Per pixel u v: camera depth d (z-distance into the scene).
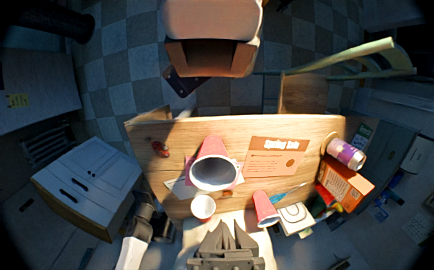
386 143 0.544
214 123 0.255
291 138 0.289
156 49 0.736
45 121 0.605
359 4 0.500
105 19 0.533
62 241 0.470
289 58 0.840
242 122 0.259
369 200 0.635
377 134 0.639
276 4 0.629
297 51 0.813
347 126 0.298
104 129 0.952
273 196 0.392
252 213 0.403
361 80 0.932
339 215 1.114
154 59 0.767
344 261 0.599
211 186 0.195
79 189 0.516
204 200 0.361
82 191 0.524
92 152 0.813
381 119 0.595
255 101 0.987
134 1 0.523
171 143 0.266
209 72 0.100
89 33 0.536
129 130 0.242
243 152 0.294
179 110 0.964
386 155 0.538
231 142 0.278
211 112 0.997
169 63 0.797
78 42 0.538
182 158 0.286
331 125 0.288
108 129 0.958
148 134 0.251
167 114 0.525
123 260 0.155
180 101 0.933
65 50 0.526
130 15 0.573
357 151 0.208
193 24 0.051
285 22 0.701
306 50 0.807
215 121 0.253
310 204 0.500
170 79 0.199
